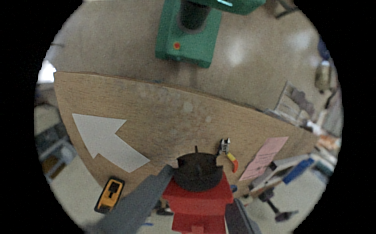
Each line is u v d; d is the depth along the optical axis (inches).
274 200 17.52
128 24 20.23
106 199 3.88
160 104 3.65
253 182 9.40
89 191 11.10
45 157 19.71
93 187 12.20
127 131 4.02
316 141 10.54
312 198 14.86
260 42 26.71
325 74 28.01
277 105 40.75
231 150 5.56
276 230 9.60
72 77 2.46
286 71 33.03
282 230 9.13
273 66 31.61
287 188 21.29
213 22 19.60
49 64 16.83
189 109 3.91
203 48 19.64
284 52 28.54
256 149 6.06
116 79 2.95
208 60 24.71
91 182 12.81
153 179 1.98
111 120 3.60
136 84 3.17
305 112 50.14
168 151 4.88
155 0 17.78
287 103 42.38
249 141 5.45
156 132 4.23
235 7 6.34
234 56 29.08
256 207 16.12
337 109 52.09
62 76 2.28
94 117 3.40
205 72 30.99
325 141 77.14
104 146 4.21
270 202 13.94
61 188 7.92
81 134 3.68
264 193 15.31
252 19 22.39
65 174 10.54
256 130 5.08
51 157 37.76
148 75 29.11
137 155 4.73
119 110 3.52
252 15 21.60
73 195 8.57
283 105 42.56
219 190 2.06
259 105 40.13
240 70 31.68
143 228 9.78
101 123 3.59
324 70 27.49
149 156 4.92
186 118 4.09
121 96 3.27
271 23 22.60
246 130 4.93
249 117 4.53
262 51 28.44
